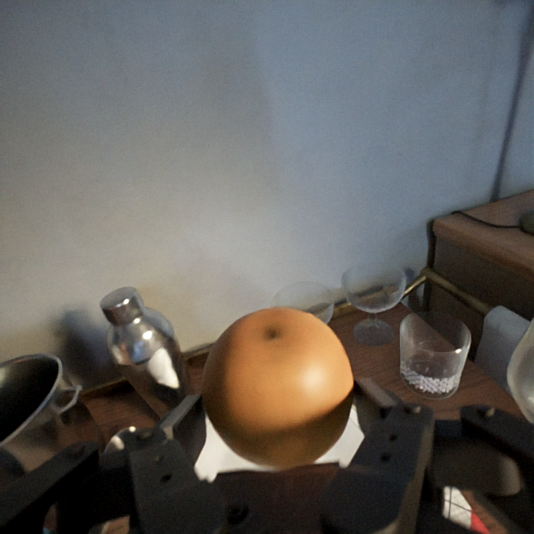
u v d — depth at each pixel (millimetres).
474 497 83
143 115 404
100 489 83
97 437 417
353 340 518
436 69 476
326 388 110
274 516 54
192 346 606
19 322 491
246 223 514
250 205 501
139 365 370
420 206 591
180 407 119
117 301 353
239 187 482
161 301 541
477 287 542
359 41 430
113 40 361
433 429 83
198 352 538
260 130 451
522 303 464
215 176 465
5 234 427
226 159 457
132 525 69
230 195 484
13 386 419
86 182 423
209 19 375
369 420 113
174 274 523
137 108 399
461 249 552
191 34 378
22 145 386
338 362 119
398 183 554
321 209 538
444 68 478
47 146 393
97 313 520
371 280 648
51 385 433
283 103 442
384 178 542
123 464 86
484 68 495
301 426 106
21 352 517
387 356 475
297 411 105
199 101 413
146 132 414
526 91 534
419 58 462
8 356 514
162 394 409
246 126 443
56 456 85
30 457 318
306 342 116
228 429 112
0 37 336
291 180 499
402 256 639
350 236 581
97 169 419
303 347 114
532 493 63
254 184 486
